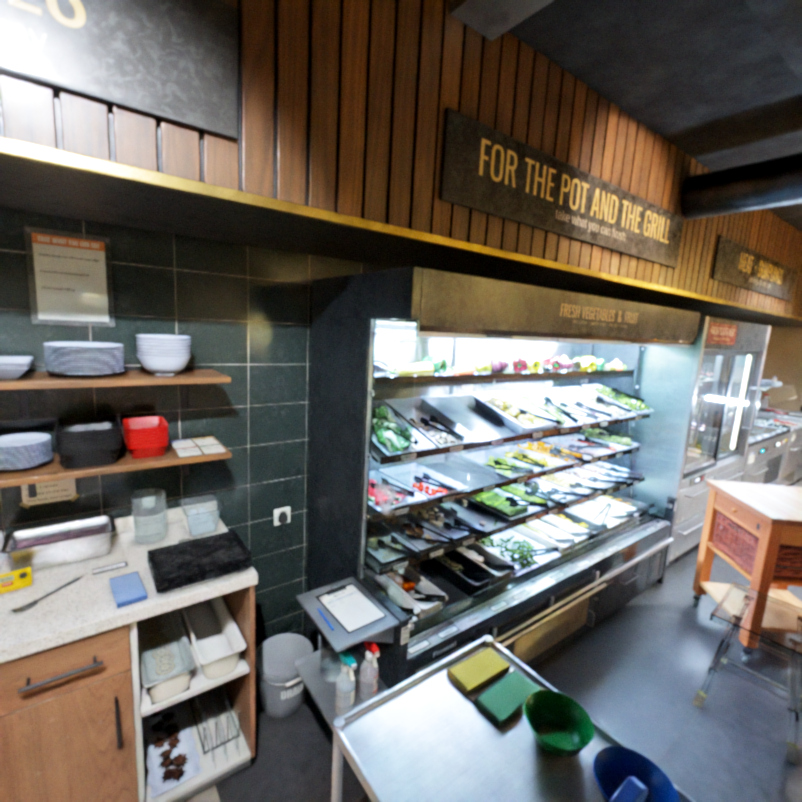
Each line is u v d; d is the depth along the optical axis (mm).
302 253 2095
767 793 1774
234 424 2044
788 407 6417
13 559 1463
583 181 2128
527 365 2556
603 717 2088
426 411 2340
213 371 1862
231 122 1172
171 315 1814
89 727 1337
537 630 2272
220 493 2058
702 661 2491
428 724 1062
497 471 2444
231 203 1251
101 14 981
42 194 1265
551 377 2698
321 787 1704
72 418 1651
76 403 1671
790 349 6363
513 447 3009
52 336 1595
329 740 1898
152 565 1470
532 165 1896
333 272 2216
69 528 1661
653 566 3079
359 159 1432
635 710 2137
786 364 6409
